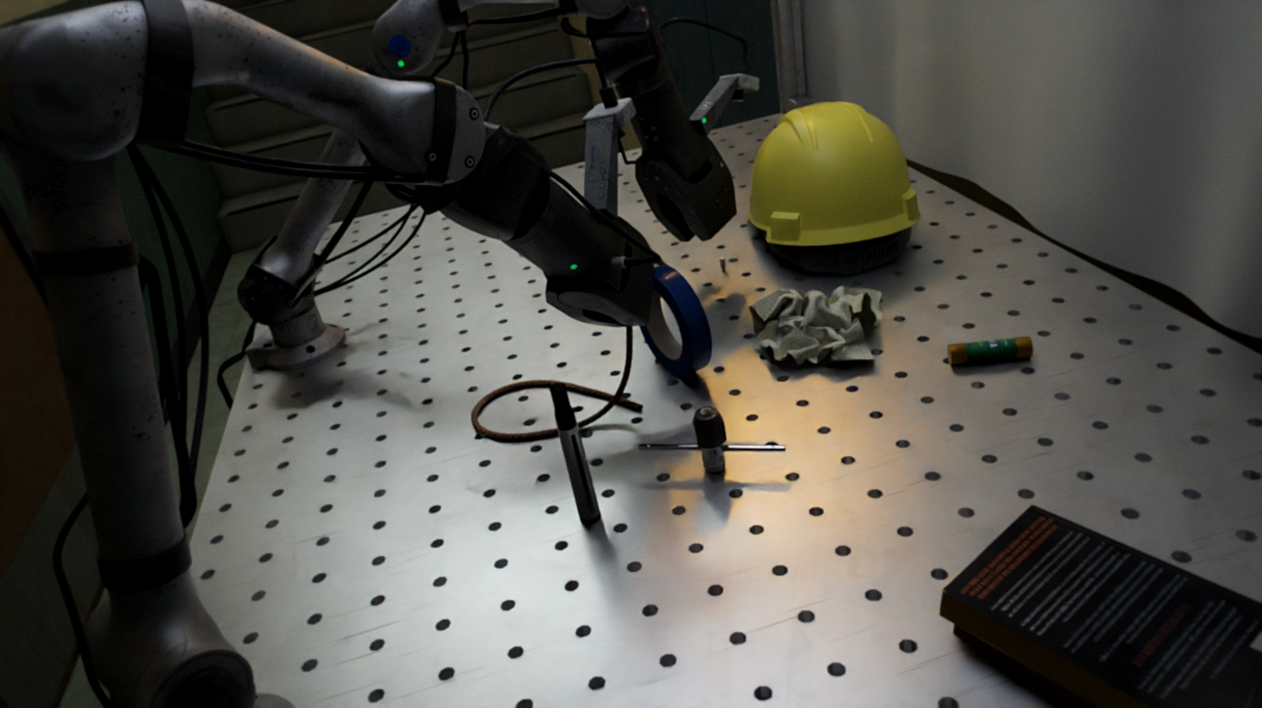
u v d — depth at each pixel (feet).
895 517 2.331
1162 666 1.667
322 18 15.310
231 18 1.633
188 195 11.842
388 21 3.103
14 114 1.365
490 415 3.121
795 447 2.660
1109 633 1.750
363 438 3.139
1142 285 3.549
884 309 3.271
